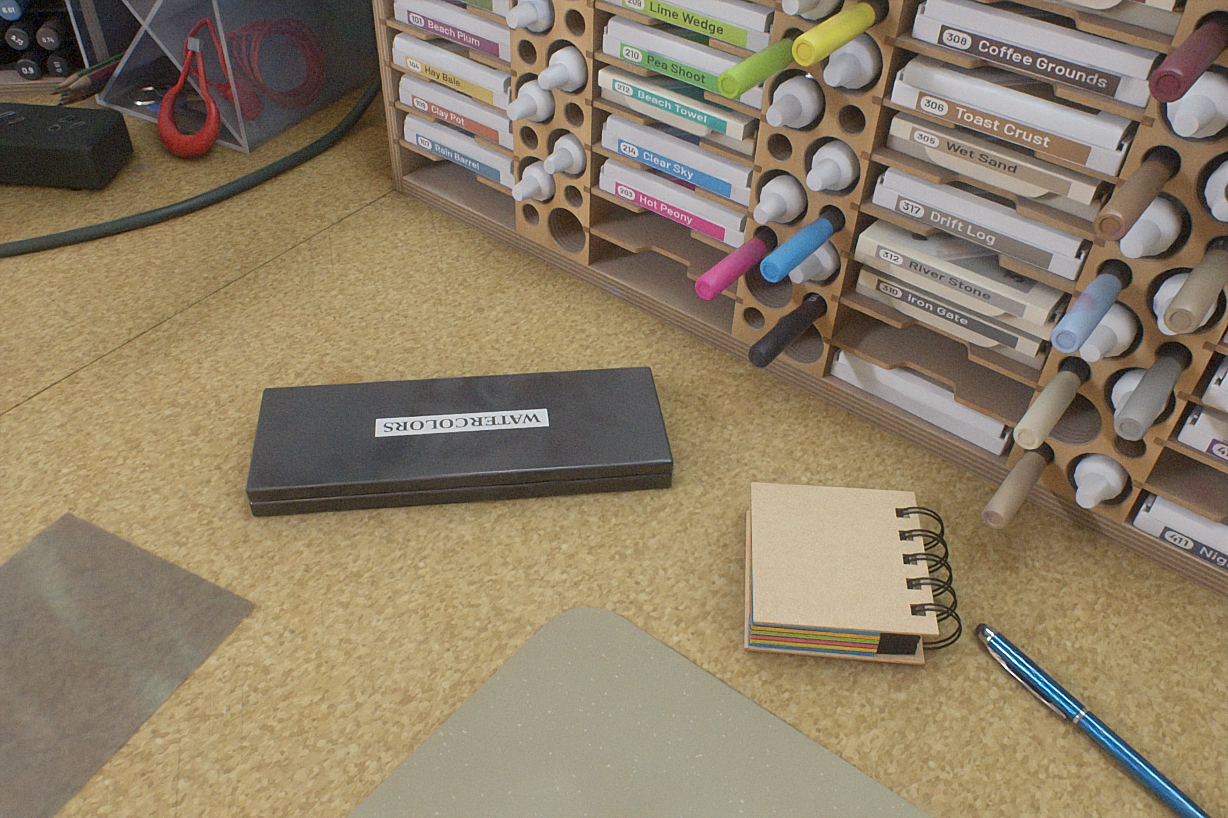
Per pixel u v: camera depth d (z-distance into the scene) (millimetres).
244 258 620
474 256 630
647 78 516
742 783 382
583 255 601
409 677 411
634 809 373
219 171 694
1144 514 459
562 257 613
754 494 461
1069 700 404
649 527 474
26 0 744
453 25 578
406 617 432
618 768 384
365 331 572
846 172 463
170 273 607
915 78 419
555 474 475
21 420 511
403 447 481
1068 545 474
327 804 371
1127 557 470
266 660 415
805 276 489
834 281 499
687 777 383
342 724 395
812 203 483
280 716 397
